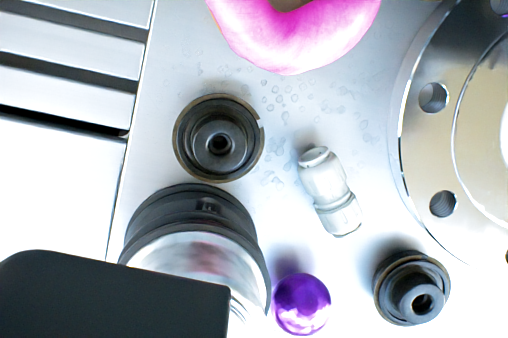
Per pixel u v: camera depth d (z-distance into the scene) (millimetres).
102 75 446
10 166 338
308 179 336
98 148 341
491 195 355
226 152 323
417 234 384
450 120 339
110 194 350
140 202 353
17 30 316
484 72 331
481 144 344
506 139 345
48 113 333
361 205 372
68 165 342
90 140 339
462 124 339
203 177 334
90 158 342
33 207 347
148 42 326
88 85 330
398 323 381
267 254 374
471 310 408
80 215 352
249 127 330
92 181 346
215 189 351
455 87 333
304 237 374
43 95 328
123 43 325
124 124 339
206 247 277
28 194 344
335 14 295
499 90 335
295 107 347
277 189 361
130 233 335
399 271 371
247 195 360
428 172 347
